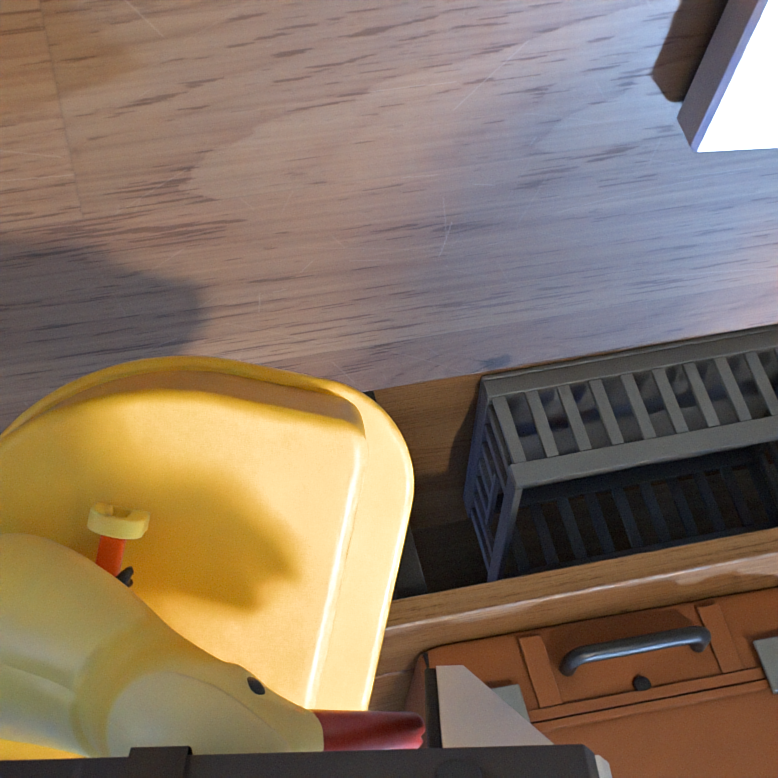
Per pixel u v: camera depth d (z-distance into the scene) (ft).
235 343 1.266
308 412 0.890
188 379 0.945
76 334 1.204
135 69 0.976
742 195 1.255
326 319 1.268
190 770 0.603
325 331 1.282
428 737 0.732
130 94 0.994
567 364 5.015
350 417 0.920
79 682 0.739
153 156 1.049
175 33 0.958
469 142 1.116
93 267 1.137
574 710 4.210
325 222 1.156
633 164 1.185
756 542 4.364
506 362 1.395
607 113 1.124
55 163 1.033
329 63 1.012
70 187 1.056
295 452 0.884
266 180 1.099
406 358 1.349
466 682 0.767
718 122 1.086
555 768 0.599
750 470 5.802
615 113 1.126
